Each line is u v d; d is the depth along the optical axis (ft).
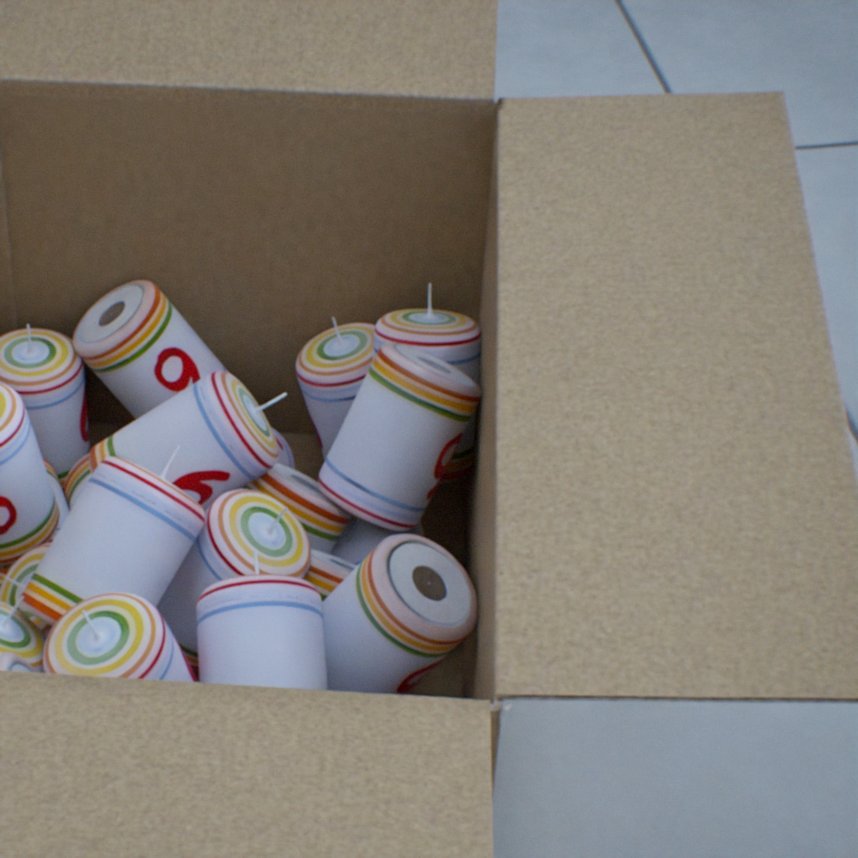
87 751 2.153
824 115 4.463
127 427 3.129
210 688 2.257
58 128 3.274
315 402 3.404
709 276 2.783
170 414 3.078
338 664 2.813
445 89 3.180
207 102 3.219
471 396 3.083
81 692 2.246
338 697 2.246
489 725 2.206
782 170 2.958
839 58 4.641
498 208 2.943
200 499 3.094
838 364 3.823
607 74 4.593
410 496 3.111
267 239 3.379
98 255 3.430
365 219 3.337
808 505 2.435
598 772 3.098
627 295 2.765
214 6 3.255
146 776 2.117
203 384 3.079
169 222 3.375
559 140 3.060
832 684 2.222
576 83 4.565
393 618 2.727
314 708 2.227
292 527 2.973
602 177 2.980
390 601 2.724
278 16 3.243
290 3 3.252
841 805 3.049
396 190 3.296
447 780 2.120
